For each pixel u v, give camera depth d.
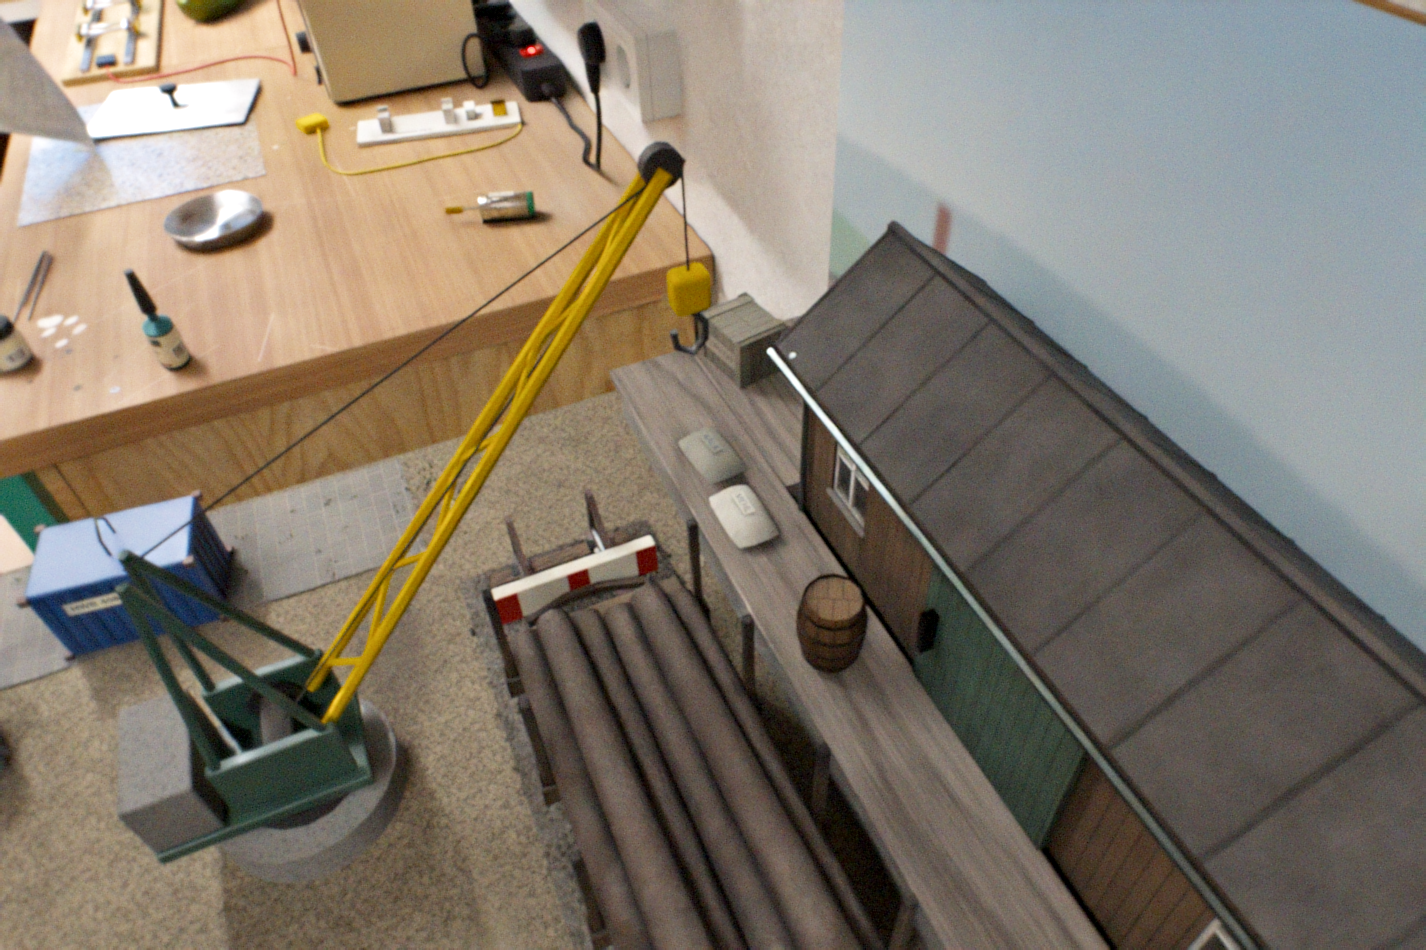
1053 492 0.364
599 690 0.423
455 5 1.195
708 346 0.654
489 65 1.304
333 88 1.198
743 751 0.394
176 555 0.533
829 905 0.345
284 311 0.889
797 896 0.347
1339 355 0.345
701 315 0.388
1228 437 0.404
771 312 0.855
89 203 1.049
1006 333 0.403
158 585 0.535
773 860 0.358
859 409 0.436
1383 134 0.307
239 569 0.594
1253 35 0.338
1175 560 0.328
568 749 0.412
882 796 0.429
